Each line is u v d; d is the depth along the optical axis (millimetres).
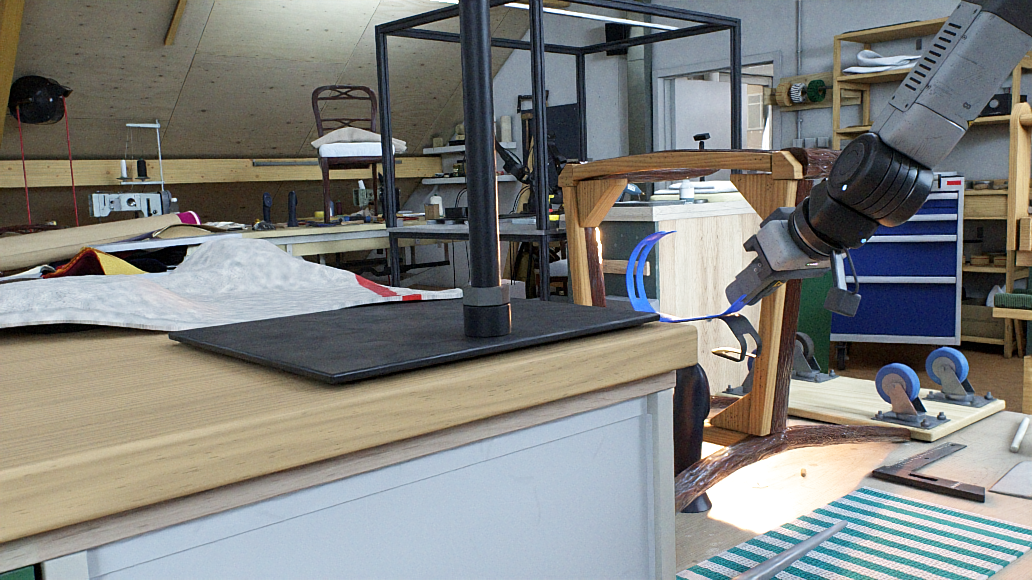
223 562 475
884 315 4497
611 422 664
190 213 2982
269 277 992
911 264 4420
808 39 5890
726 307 3589
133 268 2485
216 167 7466
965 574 1031
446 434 551
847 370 4638
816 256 950
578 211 1496
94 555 430
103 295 740
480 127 587
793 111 6023
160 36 6141
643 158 1366
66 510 392
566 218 1503
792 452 1507
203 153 7394
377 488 533
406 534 551
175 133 7041
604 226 3457
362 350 566
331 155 5506
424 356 539
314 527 509
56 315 713
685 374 1258
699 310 3475
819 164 1204
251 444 446
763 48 6142
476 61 582
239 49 6560
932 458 1438
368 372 511
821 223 916
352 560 527
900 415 1590
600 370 609
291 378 538
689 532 1183
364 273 6137
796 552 1017
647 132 6889
